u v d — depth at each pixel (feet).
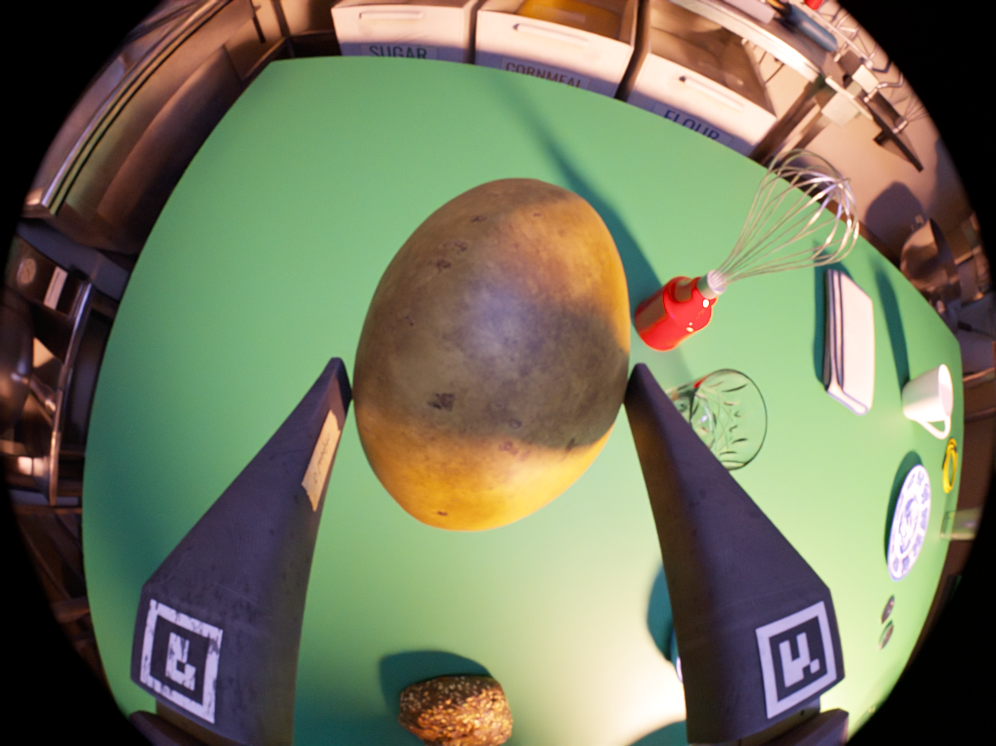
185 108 1.687
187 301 1.190
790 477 1.233
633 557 1.148
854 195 3.750
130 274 3.137
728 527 0.205
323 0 3.128
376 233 1.284
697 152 1.483
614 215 1.365
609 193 1.384
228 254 1.235
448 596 1.089
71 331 1.649
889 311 1.464
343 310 1.227
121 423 1.076
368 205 1.304
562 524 1.155
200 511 1.061
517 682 1.042
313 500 0.244
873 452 1.289
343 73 1.445
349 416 1.168
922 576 1.179
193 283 1.205
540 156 1.394
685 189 1.426
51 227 1.581
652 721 1.020
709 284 0.929
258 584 0.170
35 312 1.614
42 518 1.763
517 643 1.072
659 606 1.119
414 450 0.261
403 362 0.249
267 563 0.181
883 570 1.179
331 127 1.369
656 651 1.085
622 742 0.995
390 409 0.260
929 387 1.109
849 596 1.147
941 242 2.402
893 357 1.407
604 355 0.268
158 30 1.182
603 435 0.310
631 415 0.329
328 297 1.231
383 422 0.266
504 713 0.943
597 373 0.268
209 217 1.259
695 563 0.202
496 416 0.245
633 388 0.326
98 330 2.809
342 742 0.926
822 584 0.165
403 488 0.290
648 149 1.453
